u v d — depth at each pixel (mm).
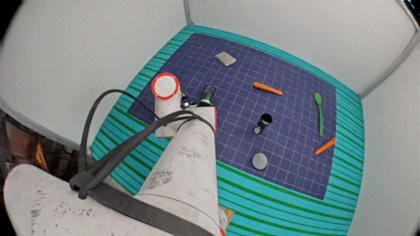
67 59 335
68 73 371
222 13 867
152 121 706
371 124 608
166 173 107
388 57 354
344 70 736
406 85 243
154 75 827
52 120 349
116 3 410
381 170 396
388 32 234
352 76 720
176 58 881
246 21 856
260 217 529
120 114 724
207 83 794
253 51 910
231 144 661
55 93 334
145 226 51
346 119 713
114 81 681
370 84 634
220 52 899
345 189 541
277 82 804
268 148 652
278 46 923
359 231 334
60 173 1091
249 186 587
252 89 780
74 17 255
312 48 774
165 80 379
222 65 850
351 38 507
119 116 719
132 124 700
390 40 257
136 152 642
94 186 54
